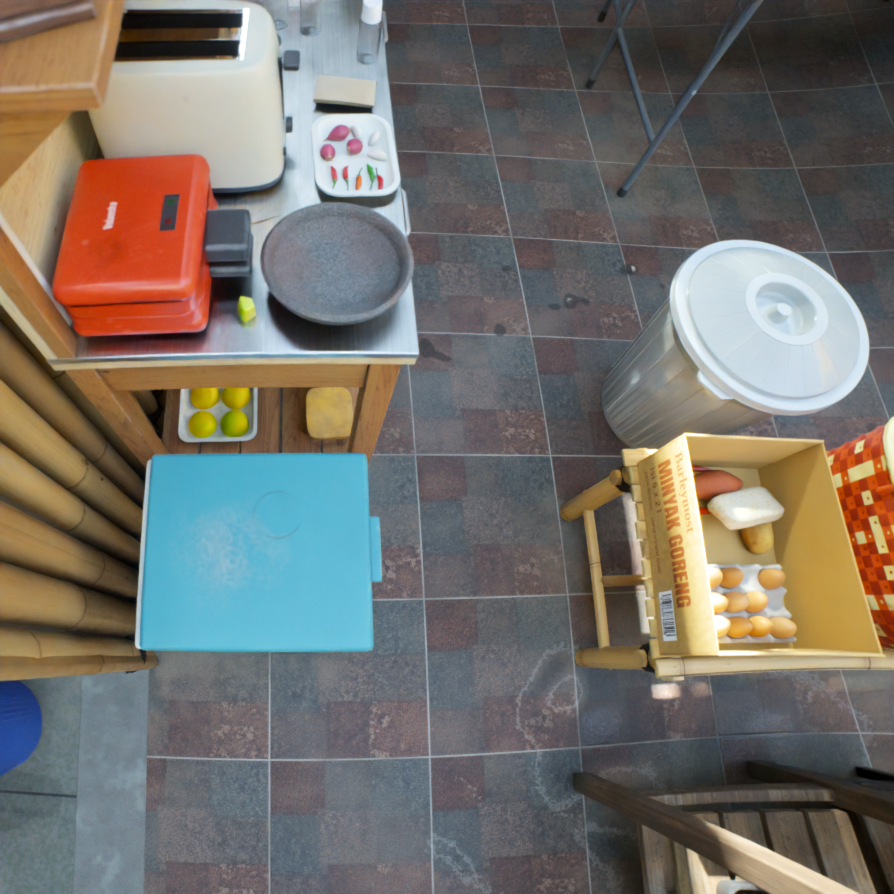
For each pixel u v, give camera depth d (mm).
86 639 930
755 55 2002
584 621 1375
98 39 350
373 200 766
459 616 1382
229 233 643
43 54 346
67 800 1252
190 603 780
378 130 801
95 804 1247
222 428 1217
